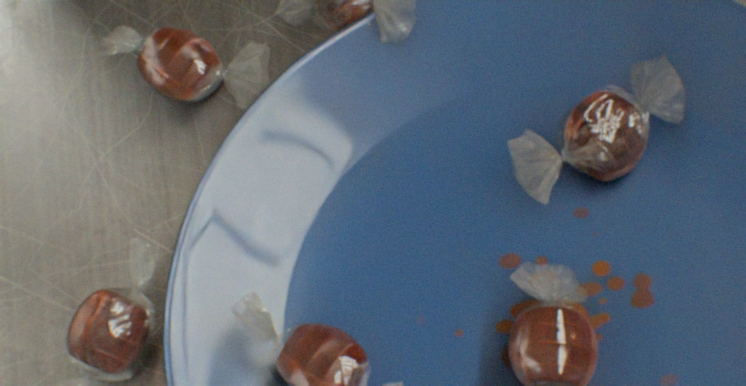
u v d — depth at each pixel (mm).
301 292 470
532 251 471
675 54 488
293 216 478
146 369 471
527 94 492
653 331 458
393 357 461
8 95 514
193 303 461
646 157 481
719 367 452
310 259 474
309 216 479
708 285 462
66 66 517
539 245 472
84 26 523
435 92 492
